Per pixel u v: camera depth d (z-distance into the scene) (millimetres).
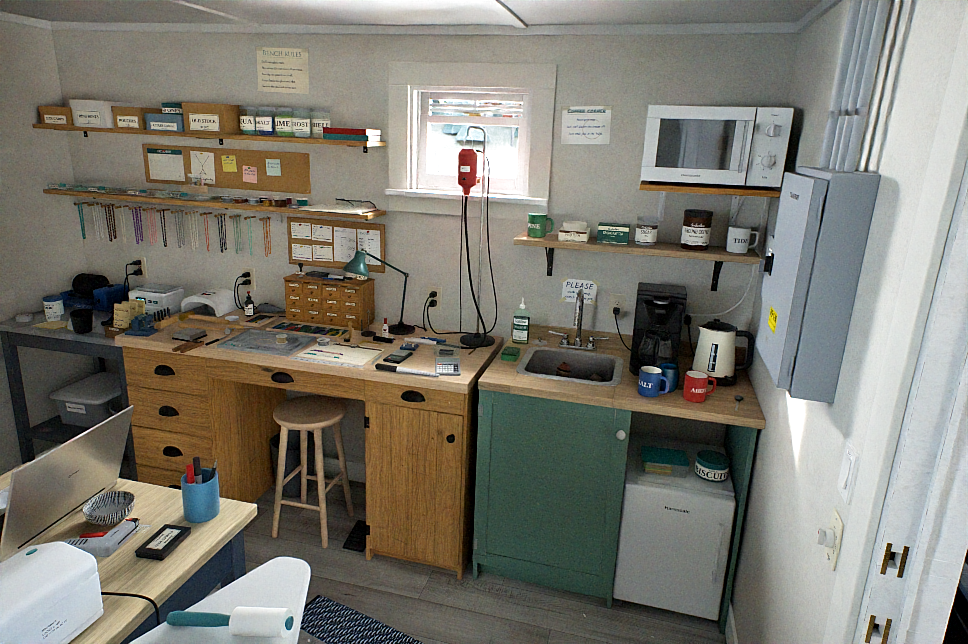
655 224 2674
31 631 1087
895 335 1136
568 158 2697
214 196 3109
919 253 1076
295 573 1360
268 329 2915
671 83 2523
